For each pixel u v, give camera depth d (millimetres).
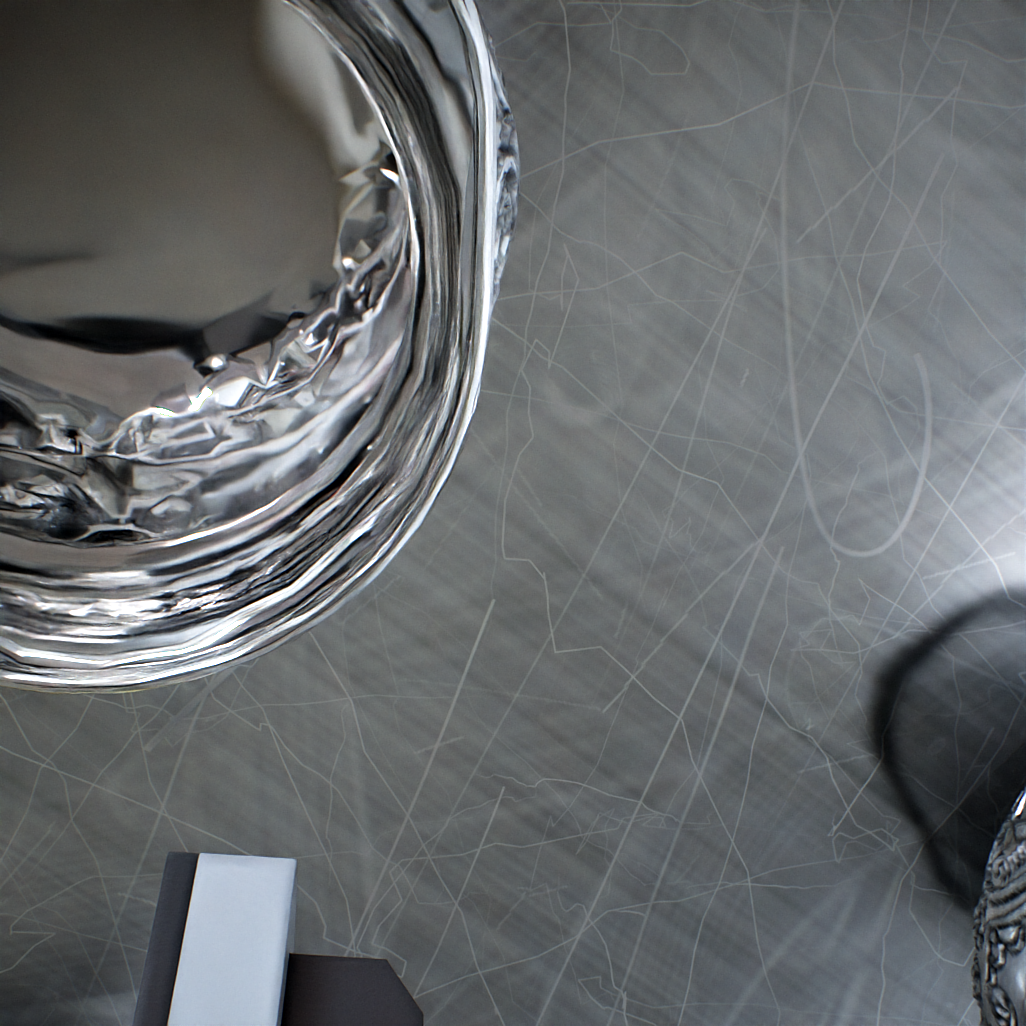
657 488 349
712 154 329
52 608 277
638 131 327
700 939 382
